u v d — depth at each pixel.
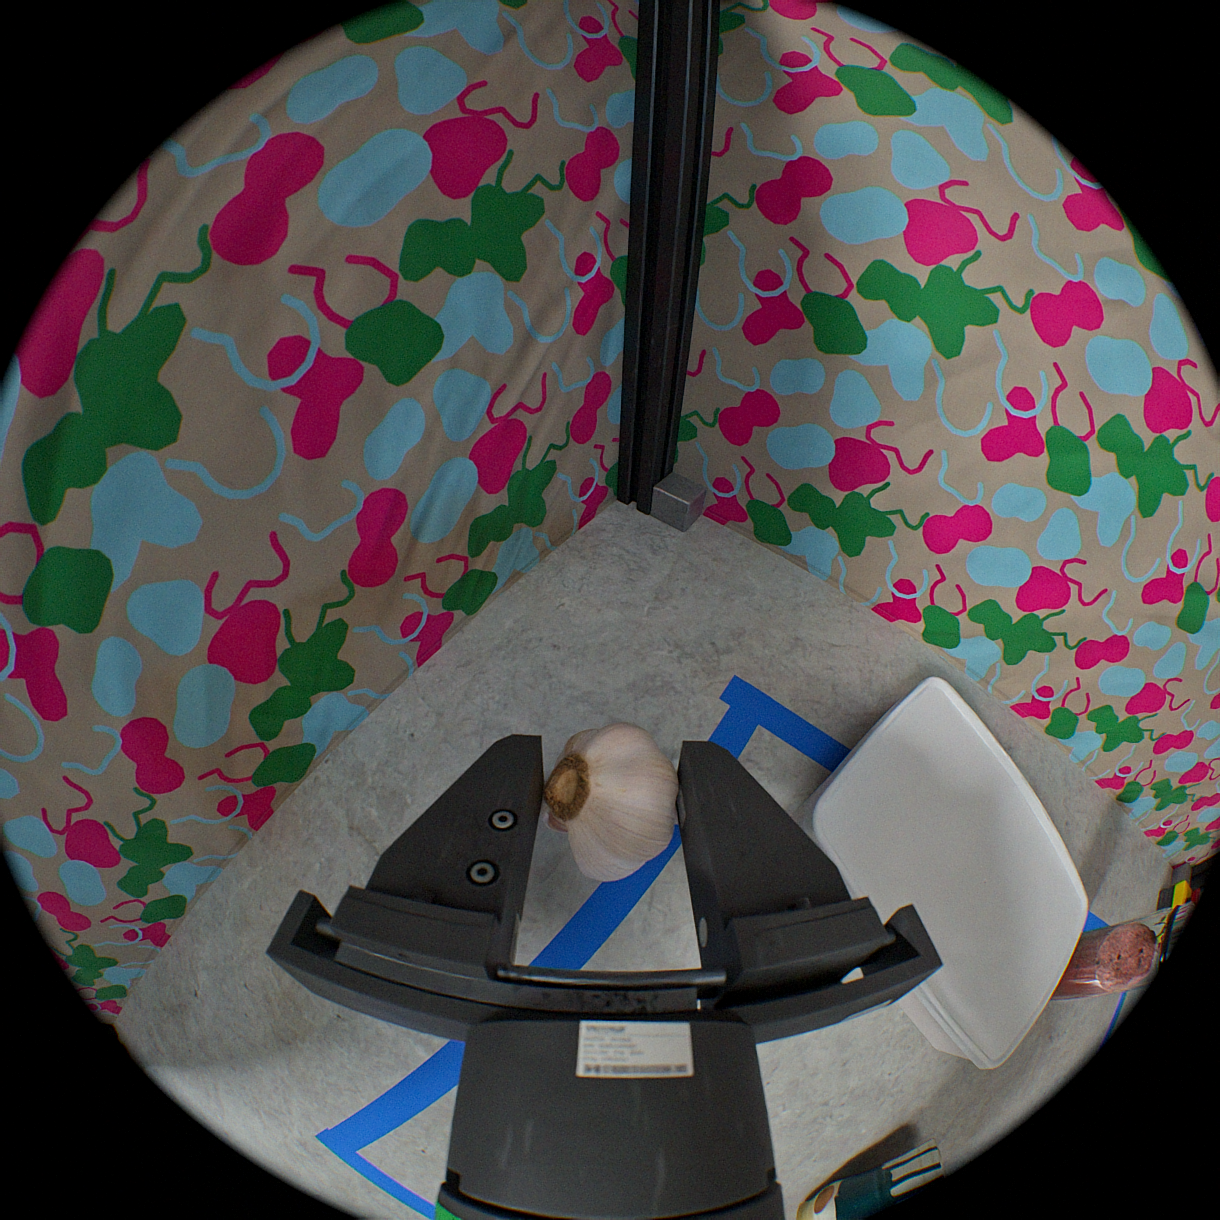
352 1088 0.101
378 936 0.056
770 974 0.058
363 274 0.115
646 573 0.357
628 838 0.114
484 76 0.065
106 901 0.071
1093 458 0.124
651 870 0.219
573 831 0.123
